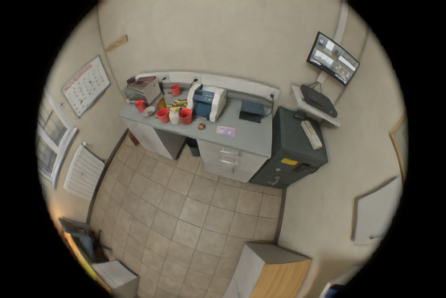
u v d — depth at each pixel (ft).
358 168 1.258
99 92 3.223
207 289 2.132
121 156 5.362
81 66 1.430
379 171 0.604
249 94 3.451
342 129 2.034
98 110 3.543
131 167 5.087
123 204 3.927
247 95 3.504
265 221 4.139
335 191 1.828
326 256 0.951
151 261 2.625
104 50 2.273
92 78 2.429
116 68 3.339
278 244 3.180
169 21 1.812
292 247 2.349
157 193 4.564
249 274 1.755
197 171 5.324
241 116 3.178
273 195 4.804
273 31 1.685
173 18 1.737
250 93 3.240
